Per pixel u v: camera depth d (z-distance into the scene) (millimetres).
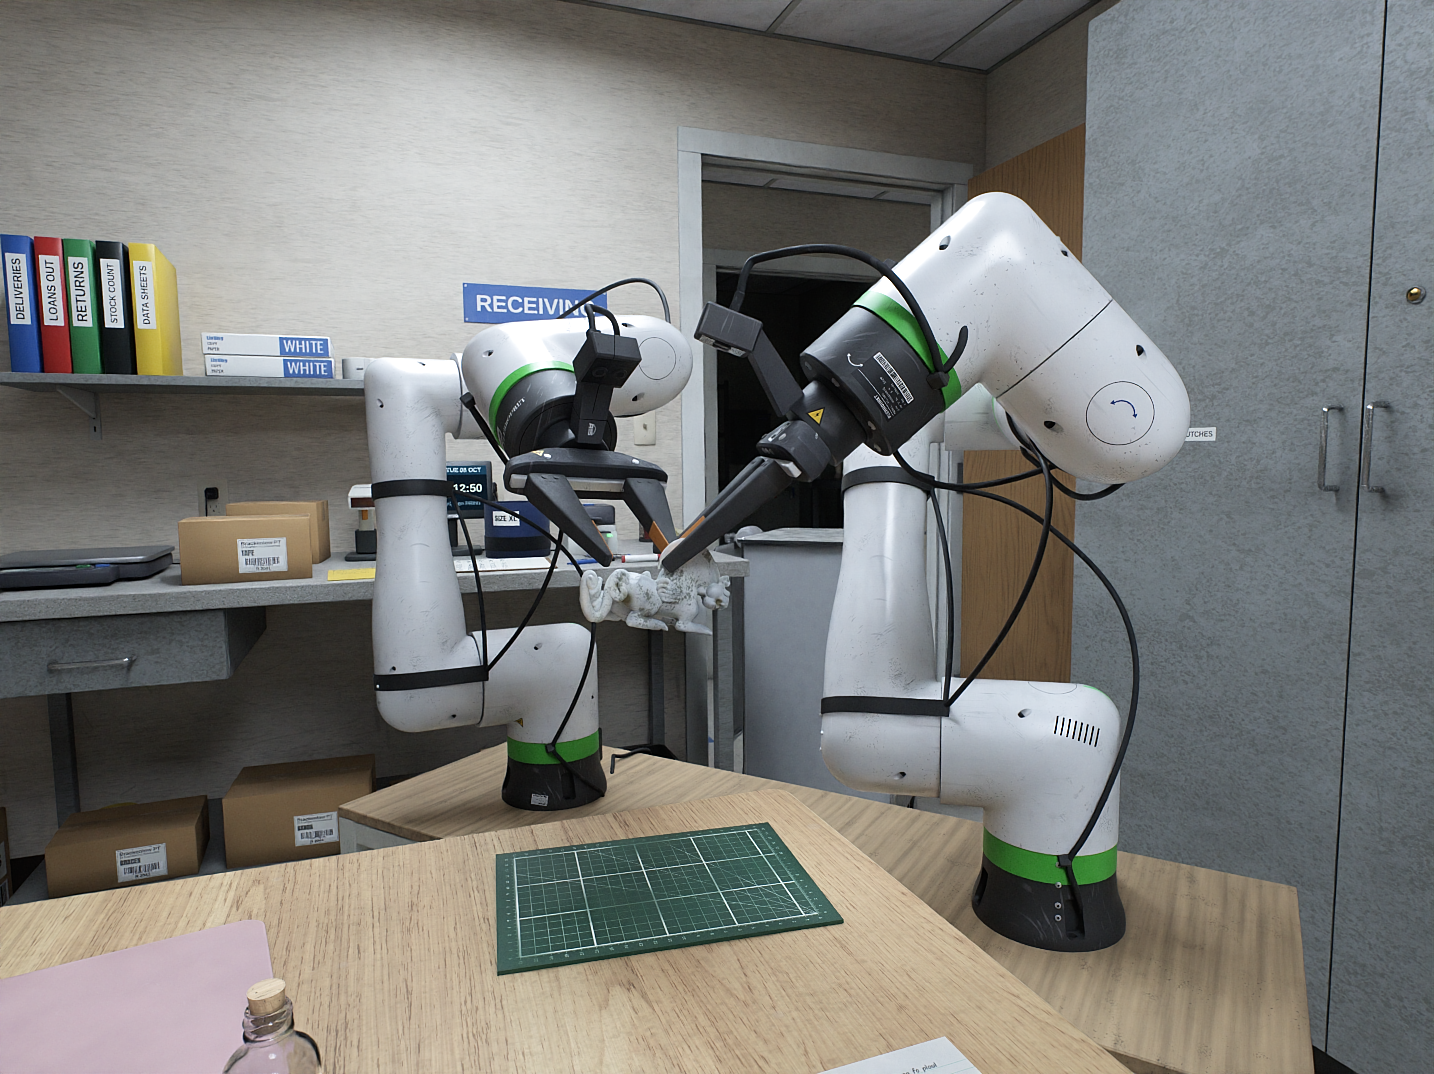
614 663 2750
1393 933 1340
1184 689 1677
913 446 1028
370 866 721
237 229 2290
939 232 621
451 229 2474
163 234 2234
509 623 2624
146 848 1875
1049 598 2667
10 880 2171
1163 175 1672
